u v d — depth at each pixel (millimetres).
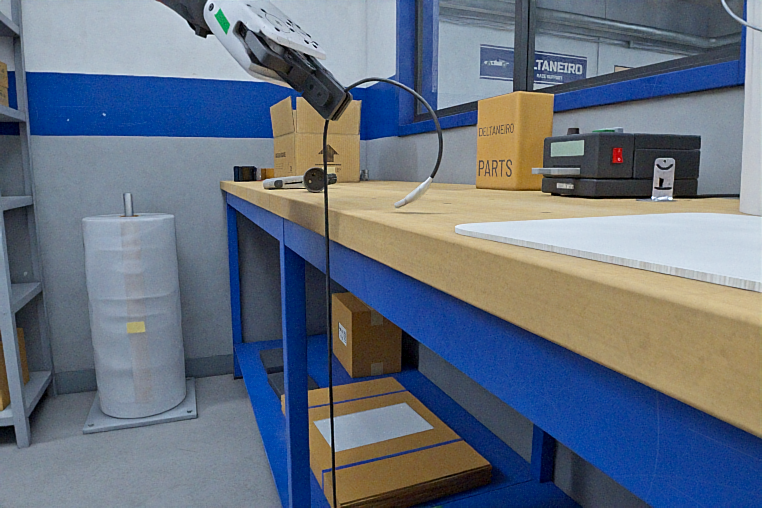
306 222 645
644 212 494
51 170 1969
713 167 825
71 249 2037
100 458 1629
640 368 172
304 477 1006
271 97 2234
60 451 1663
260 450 1700
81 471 1553
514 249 251
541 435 1224
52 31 1897
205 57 2111
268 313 2377
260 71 489
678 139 756
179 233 2181
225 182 1902
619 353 181
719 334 144
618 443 211
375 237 412
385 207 544
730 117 791
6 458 1608
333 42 2294
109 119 2017
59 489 1457
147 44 2025
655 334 166
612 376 212
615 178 740
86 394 2106
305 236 754
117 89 2011
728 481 165
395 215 445
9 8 1833
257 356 2112
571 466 1191
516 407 279
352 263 545
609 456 216
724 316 143
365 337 1882
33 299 2013
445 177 1703
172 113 2099
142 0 1993
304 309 954
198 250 2221
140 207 2109
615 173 734
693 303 152
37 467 1565
